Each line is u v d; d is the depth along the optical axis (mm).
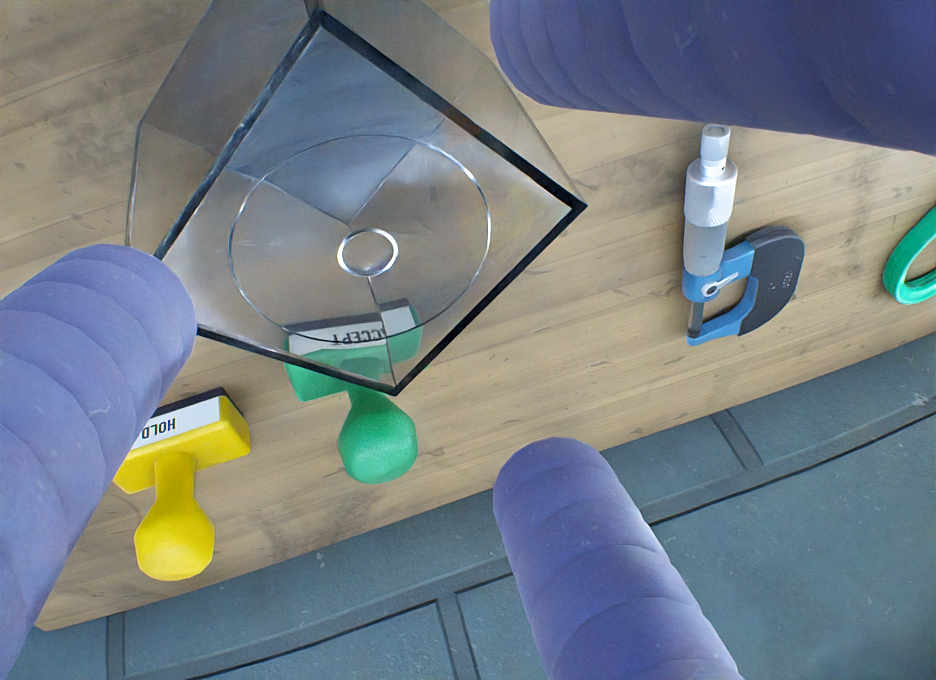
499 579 380
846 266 351
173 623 389
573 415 380
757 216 301
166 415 271
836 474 391
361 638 370
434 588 382
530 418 369
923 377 423
